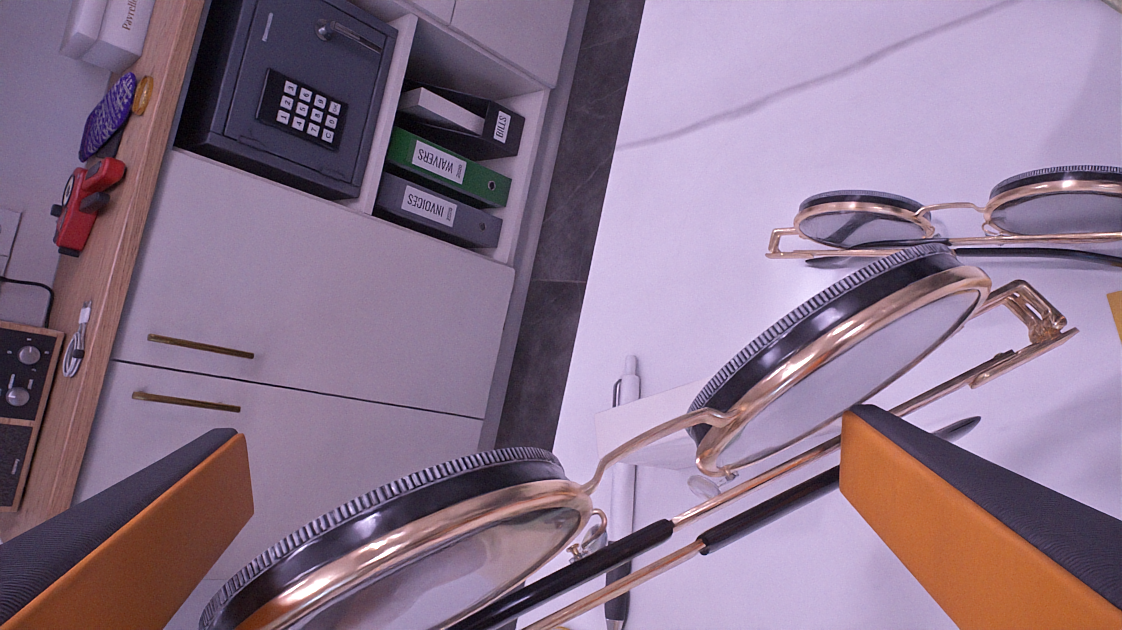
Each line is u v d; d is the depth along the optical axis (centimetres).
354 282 146.4
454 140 178.5
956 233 28.6
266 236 134.1
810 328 9.4
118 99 129.4
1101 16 26.7
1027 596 6.2
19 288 142.3
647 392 37.4
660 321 37.8
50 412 124.3
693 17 40.7
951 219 28.9
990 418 26.5
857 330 9.1
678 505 34.7
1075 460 24.5
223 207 128.8
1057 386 25.2
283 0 138.6
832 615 28.8
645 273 39.2
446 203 167.5
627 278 40.0
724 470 11.0
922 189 29.9
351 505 7.5
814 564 29.7
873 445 9.0
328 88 145.7
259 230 133.2
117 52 133.3
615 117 176.5
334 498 146.7
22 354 121.3
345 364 146.3
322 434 144.1
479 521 7.6
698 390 28.7
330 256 142.6
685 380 36.0
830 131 33.4
